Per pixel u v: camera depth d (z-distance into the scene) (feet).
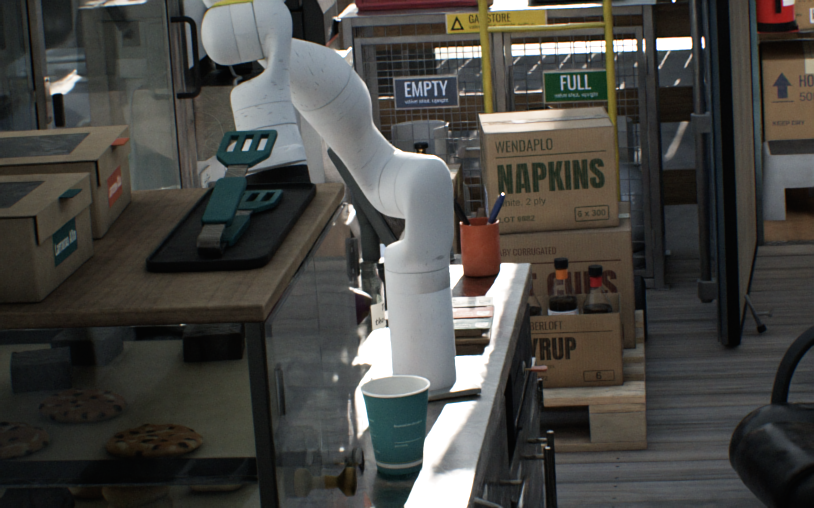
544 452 12.498
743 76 23.796
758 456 13.907
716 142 21.738
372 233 12.454
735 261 21.979
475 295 12.833
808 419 14.385
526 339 12.855
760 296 23.983
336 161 11.984
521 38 25.891
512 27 22.136
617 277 20.611
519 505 10.676
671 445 19.619
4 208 6.705
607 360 19.676
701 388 21.098
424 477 9.984
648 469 19.075
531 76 37.685
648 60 23.933
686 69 37.475
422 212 10.859
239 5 9.088
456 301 12.434
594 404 19.499
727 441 19.620
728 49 21.511
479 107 26.126
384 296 12.544
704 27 23.747
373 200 10.982
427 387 9.994
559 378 19.747
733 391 20.943
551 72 24.095
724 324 22.143
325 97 10.415
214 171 12.966
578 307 20.253
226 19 9.047
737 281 22.025
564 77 24.092
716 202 21.943
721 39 21.493
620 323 19.595
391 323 11.081
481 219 13.332
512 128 20.662
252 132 7.689
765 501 13.729
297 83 10.346
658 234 24.355
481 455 10.259
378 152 10.938
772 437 13.990
